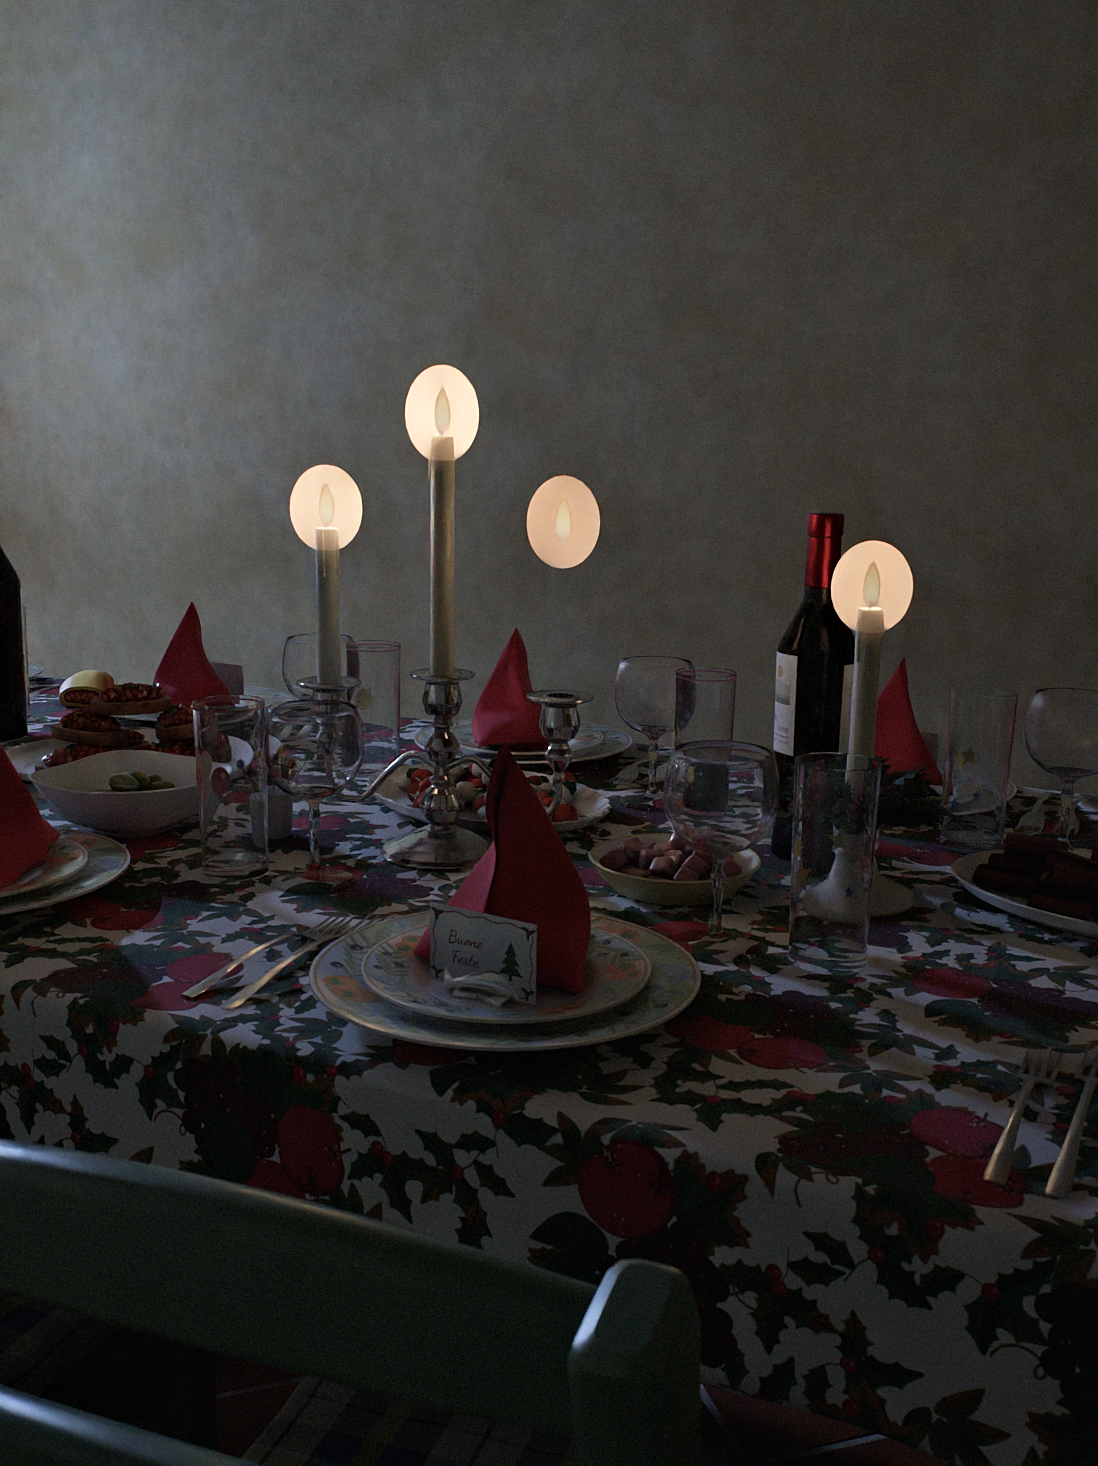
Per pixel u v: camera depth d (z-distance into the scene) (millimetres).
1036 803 1516
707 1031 945
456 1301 475
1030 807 1554
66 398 3002
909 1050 921
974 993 1020
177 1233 498
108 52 2804
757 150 2289
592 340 2466
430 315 2595
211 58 2704
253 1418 1708
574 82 2402
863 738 1190
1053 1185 751
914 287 2219
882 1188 745
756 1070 887
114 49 2796
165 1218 499
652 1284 466
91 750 1605
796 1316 768
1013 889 1221
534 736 1690
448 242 2554
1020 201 2133
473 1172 845
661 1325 451
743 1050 916
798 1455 1663
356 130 2596
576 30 2385
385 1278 478
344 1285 482
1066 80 2081
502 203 2496
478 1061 893
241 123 2700
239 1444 1665
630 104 2366
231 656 2929
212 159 2742
